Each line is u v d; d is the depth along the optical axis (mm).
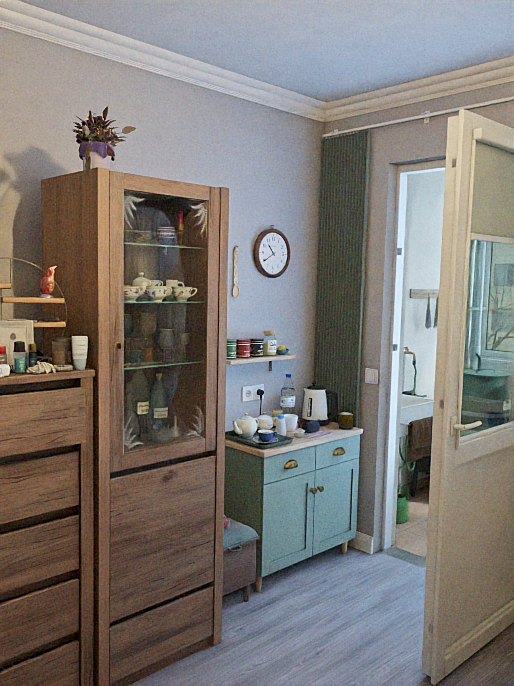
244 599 3137
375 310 3629
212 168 3267
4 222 2558
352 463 3624
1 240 2556
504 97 3028
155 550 2491
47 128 2648
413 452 3988
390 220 3570
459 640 2669
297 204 3727
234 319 3462
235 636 2835
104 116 2216
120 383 2314
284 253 3661
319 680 2537
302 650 2739
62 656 2278
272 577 3405
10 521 2100
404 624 2968
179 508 2556
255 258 3507
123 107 2883
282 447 3195
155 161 3025
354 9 2444
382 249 3572
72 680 2316
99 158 2262
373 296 3633
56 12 2537
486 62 2992
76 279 2324
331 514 3542
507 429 2781
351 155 3652
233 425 3526
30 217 2630
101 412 2267
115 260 2256
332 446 3483
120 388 2316
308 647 2763
